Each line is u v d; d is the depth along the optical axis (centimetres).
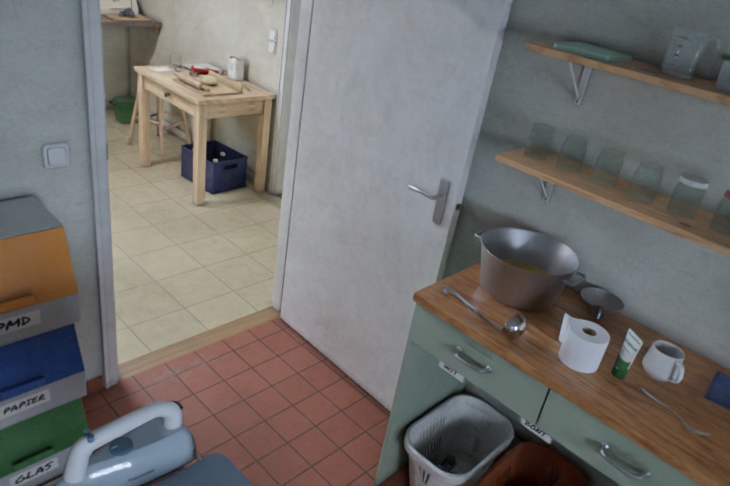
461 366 181.0
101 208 210.9
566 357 163.0
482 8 183.7
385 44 215.5
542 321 181.7
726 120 160.3
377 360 259.0
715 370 172.9
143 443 110.9
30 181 190.4
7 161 182.9
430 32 199.9
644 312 188.6
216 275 336.5
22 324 173.9
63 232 177.4
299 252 283.5
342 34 230.2
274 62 410.4
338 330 274.8
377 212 238.2
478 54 188.3
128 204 395.9
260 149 430.2
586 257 197.9
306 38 250.7
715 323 174.5
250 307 314.4
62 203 201.1
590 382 158.4
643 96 173.5
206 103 377.7
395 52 212.9
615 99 179.3
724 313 172.1
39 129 185.6
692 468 136.3
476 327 173.1
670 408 154.0
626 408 151.2
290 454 232.2
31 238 171.3
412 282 232.6
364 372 267.6
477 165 219.3
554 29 187.2
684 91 144.2
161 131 472.9
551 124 195.4
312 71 247.7
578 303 195.1
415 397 215.6
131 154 471.9
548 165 182.9
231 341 287.2
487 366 173.5
